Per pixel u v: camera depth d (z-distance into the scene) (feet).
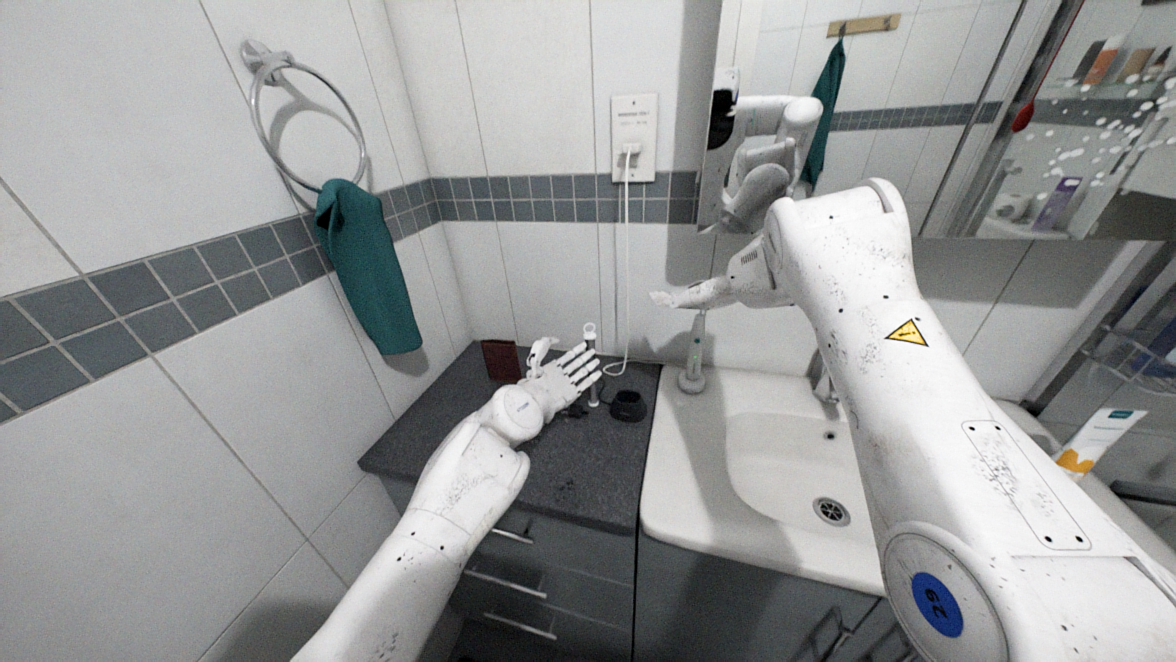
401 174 2.528
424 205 2.771
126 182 1.315
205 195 1.527
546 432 2.497
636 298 2.859
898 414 0.799
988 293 2.193
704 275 2.612
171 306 1.461
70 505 1.267
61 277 1.201
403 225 2.585
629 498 2.039
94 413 1.297
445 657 3.686
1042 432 2.224
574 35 2.086
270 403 1.850
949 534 0.661
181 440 1.531
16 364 1.137
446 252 3.073
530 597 2.966
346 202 1.904
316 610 2.222
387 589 0.963
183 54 1.426
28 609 1.206
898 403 0.808
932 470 0.713
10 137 1.091
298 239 1.904
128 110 1.304
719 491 2.026
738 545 1.776
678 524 1.883
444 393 2.923
